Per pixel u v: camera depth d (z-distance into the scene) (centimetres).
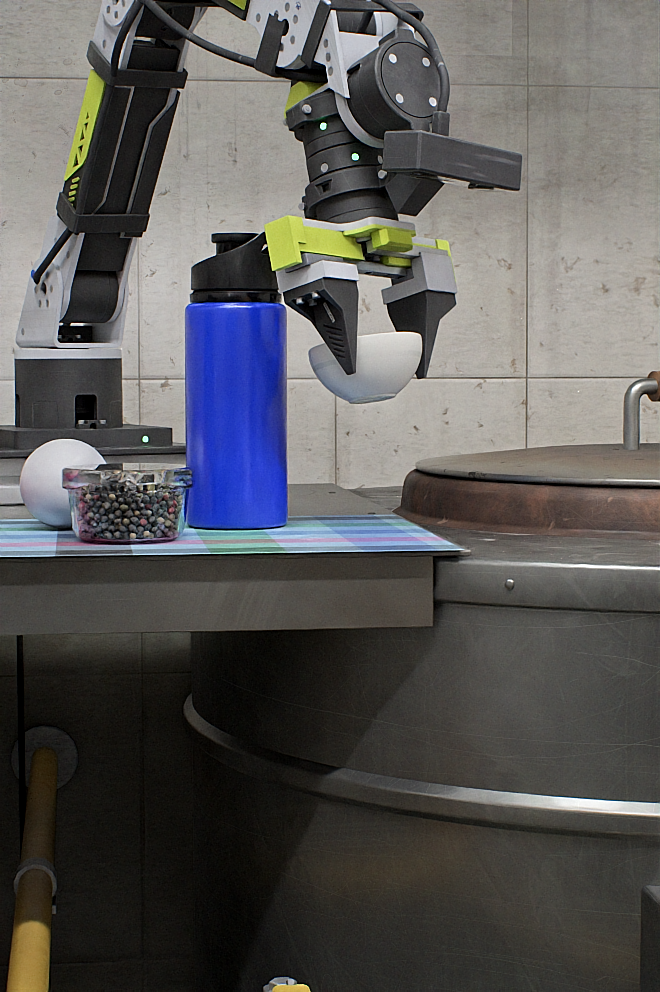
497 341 203.4
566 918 123.5
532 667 123.2
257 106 198.4
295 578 124.1
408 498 156.4
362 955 131.7
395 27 137.8
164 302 198.7
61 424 168.3
